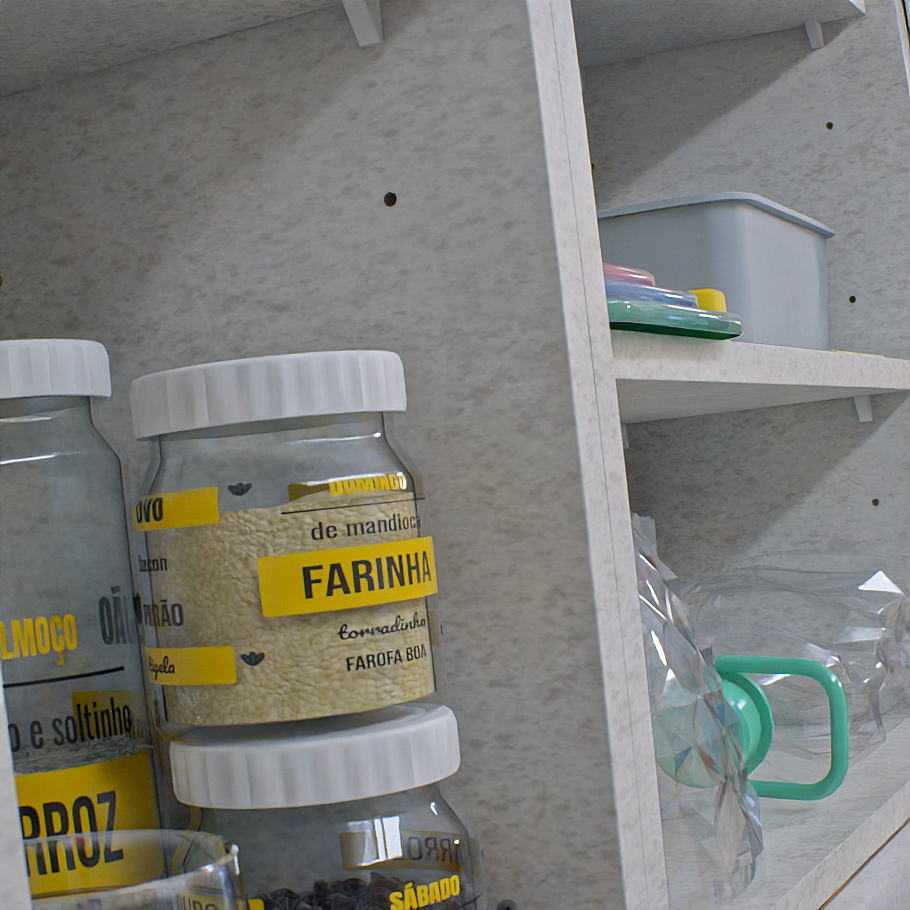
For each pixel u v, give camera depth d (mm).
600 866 536
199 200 594
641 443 1165
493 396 548
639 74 1156
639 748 554
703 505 1147
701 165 1140
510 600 547
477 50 546
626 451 1170
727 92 1130
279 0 552
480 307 549
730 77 1128
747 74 1123
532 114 539
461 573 554
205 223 593
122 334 610
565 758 541
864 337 1096
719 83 1132
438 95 553
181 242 598
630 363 637
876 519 1096
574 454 536
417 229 558
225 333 591
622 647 550
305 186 575
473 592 553
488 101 545
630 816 542
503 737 550
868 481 1098
